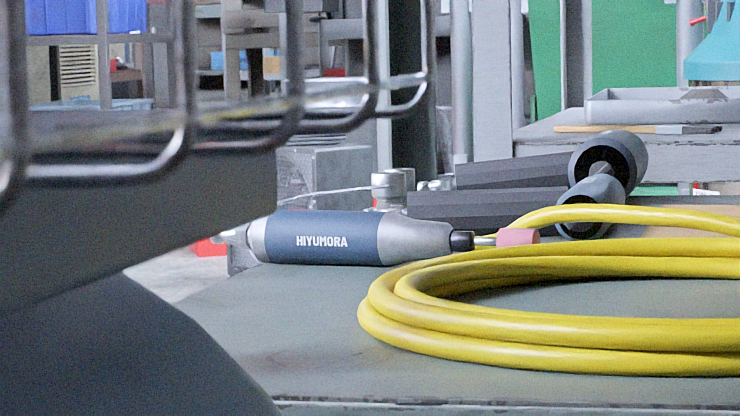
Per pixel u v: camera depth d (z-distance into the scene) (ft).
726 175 6.331
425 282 3.576
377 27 1.536
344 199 12.396
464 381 2.884
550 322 2.930
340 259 4.282
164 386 1.893
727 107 7.263
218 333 3.400
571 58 8.957
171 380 1.918
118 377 1.828
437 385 2.857
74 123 1.740
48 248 1.384
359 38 22.046
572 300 3.689
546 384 2.843
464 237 4.185
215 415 1.932
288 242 4.311
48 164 1.385
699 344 2.839
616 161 6.080
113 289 2.040
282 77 28.814
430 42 1.770
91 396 1.750
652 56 12.328
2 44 0.836
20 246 1.335
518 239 4.123
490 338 3.003
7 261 1.313
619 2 12.152
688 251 3.972
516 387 2.826
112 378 1.816
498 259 3.832
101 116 1.871
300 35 1.302
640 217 4.115
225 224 1.811
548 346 2.941
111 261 1.511
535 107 13.033
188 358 1.997
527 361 2.946
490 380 2.886
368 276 4.120
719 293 3.731
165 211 1.639
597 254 3.977
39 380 1.703
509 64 6.444
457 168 5.634
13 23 0.833
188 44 1.068
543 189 4.724
